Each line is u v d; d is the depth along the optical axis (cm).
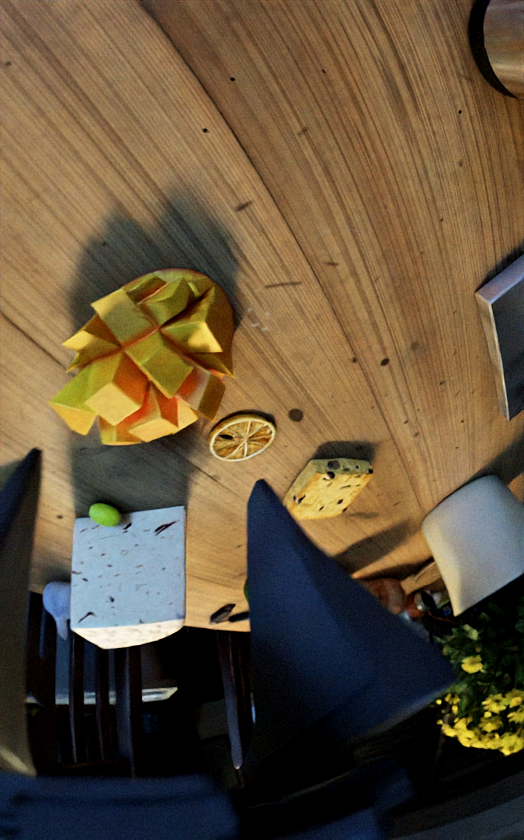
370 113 13.7
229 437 25.5
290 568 8.7
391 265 20.0
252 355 21.8
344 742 5.5
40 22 7.4
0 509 6.2
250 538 10.9
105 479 25.7
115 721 149.2
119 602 23.5
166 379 15.6
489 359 28.8
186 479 28.2
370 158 15.3
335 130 14.1
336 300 20.7
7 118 9.7
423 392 29.0
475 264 21.4
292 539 9.0
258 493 11.0
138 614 23.1
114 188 13.5
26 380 18.4
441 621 107.6
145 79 10.7
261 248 17.4
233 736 57.9
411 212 17.9
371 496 39.5
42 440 21.6
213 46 10.4
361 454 32.6
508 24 8.3
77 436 22.2
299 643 7.7
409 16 10.2
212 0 8.9
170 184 14.1
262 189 15.4
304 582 8.0
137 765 34.0
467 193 17.6
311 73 12.0
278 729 7.4
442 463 39.6
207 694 227.7
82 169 12.5
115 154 12.5
